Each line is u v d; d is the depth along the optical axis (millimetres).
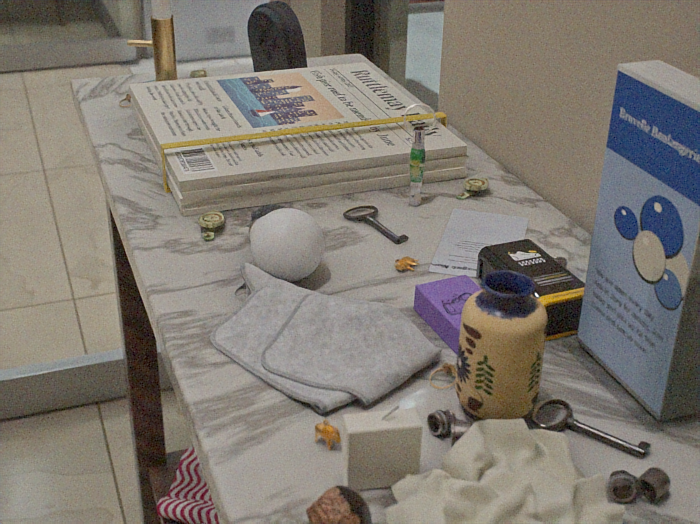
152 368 1413
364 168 954
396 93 1116
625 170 638
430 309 743
